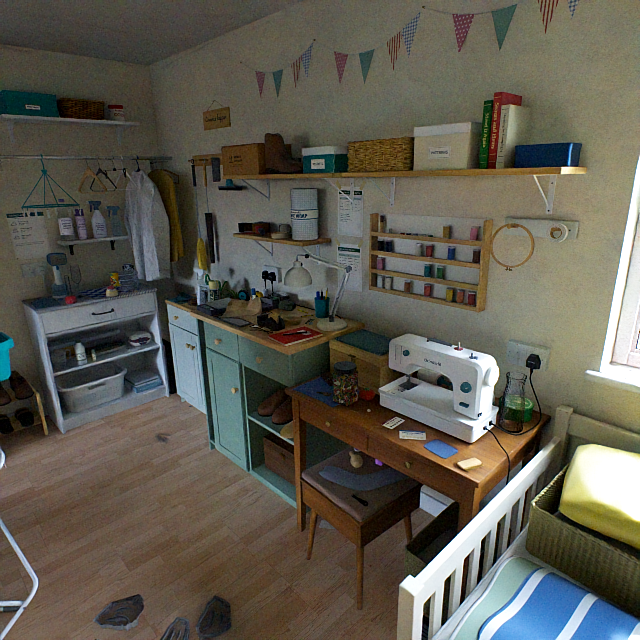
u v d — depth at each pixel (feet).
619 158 4.563
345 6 6.490
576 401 5.397
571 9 4.534
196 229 10.918
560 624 3.606
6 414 10.255
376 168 5.898
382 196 6.764
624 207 4.624
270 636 5.509
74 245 10.519
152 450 9.328
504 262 5.650
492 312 5.913
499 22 5.061
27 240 9.853
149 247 10.471
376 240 6.958
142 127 11.018
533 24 4.845
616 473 4.257
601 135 4.628
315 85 7.221
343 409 5.840
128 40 8.829
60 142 9.908
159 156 11.434
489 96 5.336
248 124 8.635
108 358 10.392
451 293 6.156
